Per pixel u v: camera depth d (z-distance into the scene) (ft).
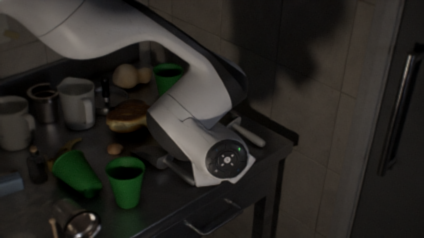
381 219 5.078
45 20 2.662
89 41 2.756
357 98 4.649
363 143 4.809
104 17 2.758
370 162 4.899
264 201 5.471
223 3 5.352
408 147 4.562
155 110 3.137
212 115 3.144
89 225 4.138
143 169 4.243
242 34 5.343
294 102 5.231
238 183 4.812
